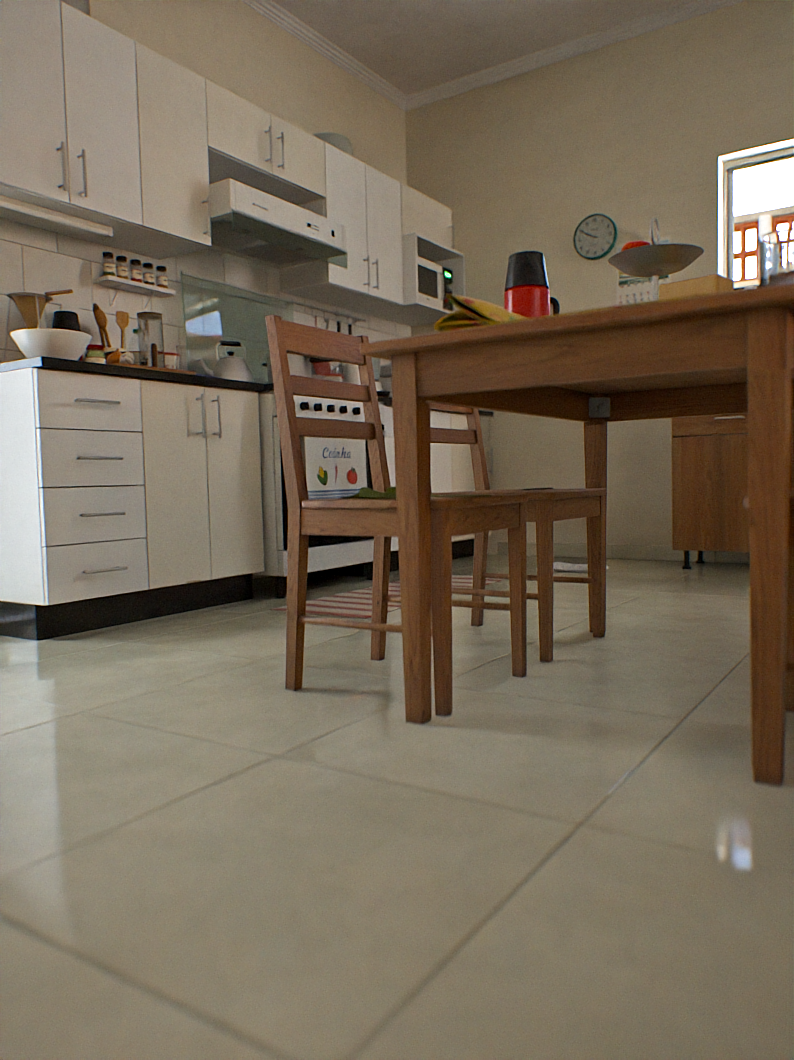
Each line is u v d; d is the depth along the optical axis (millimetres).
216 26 3897
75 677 2091
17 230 3056
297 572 1872
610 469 4677
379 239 4468
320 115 4561
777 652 1242
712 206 4283
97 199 2963
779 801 1199
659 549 4541
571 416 2326
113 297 3412
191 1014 751
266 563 3401
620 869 1005
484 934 870
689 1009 740
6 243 3020
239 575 3356
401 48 4628
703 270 4328
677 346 1294
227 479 3196
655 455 4530
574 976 793
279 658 2256
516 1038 707
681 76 4328
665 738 1500
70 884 1002
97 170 2961
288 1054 695
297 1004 761
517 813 1180
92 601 2769
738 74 4174
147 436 2868
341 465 3549
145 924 907
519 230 4896
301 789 1292
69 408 2608
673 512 4043
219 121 3462
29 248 3097
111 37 3005
